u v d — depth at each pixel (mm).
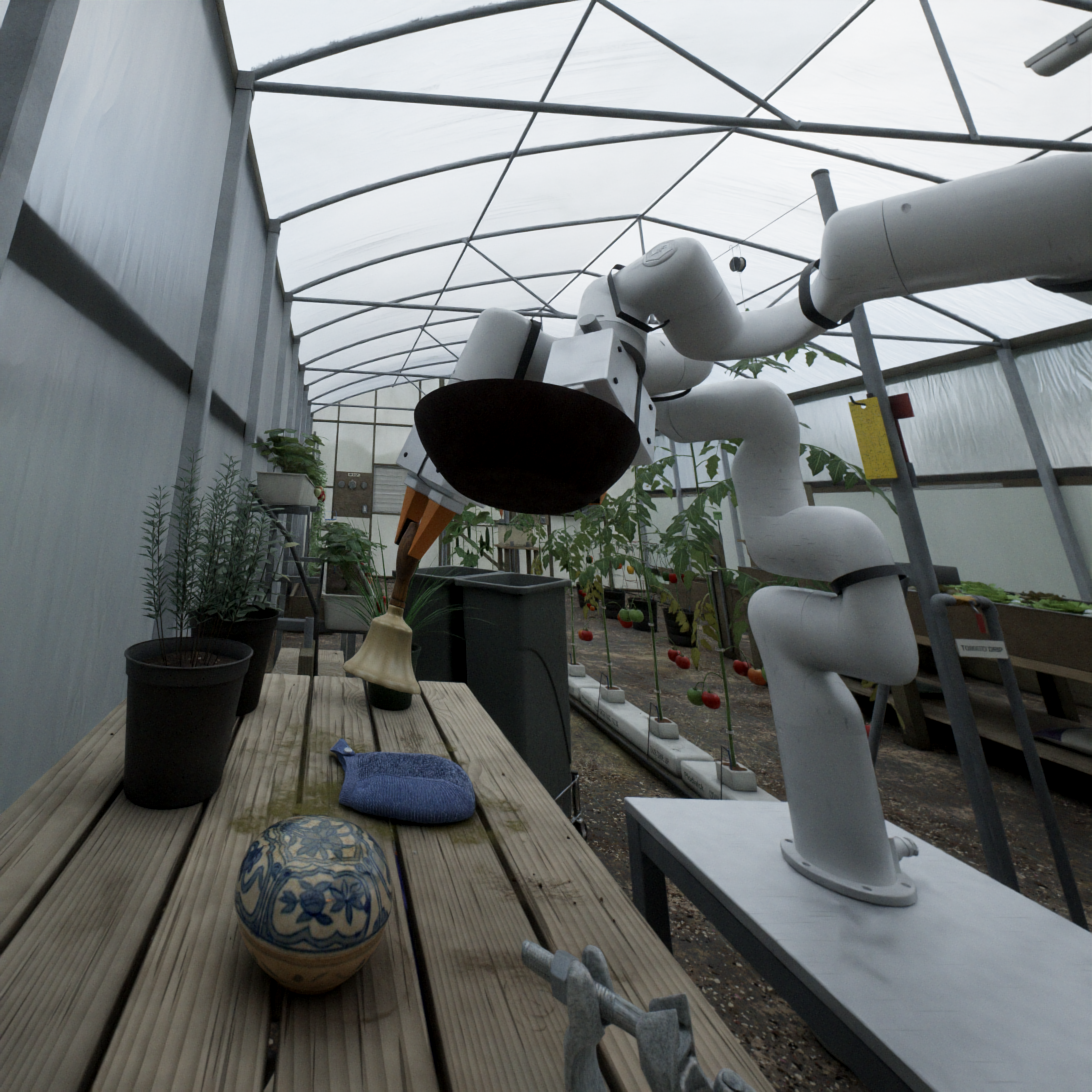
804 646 714
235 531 772
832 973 517
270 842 427
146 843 540
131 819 579
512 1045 355
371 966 410
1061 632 2505
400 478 10010
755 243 4910
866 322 1810
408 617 1018
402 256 4735
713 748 2932
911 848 677
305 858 409
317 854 414
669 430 877
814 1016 511
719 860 683
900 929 580
